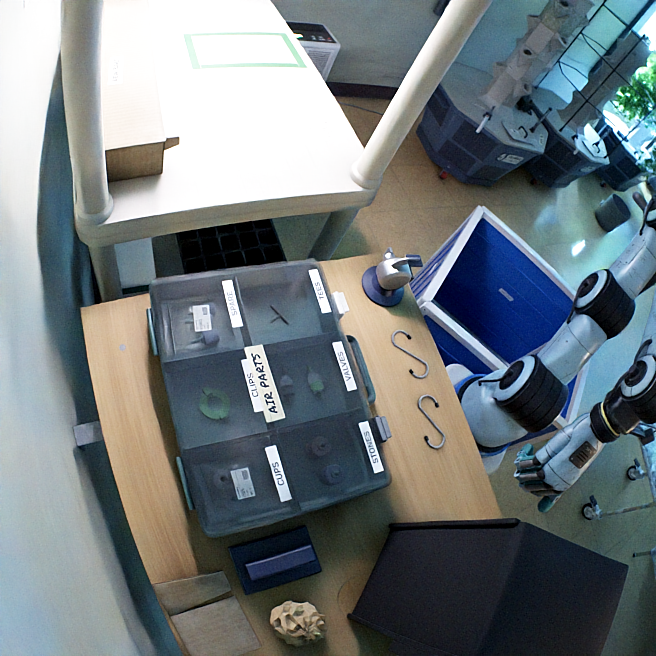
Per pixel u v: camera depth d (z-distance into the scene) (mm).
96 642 250
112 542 521
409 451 591
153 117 494
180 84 626
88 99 320
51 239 610
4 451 232
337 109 708
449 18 379
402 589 411
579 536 1691
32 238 458
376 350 639
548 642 279
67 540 311
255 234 1051
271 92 678
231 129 612
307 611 422
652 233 659
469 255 1428
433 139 2184
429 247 2073
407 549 460
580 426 549
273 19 805
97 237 499
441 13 1872
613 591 320
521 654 270
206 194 549
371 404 567
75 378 643
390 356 642
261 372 503
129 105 492
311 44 1638
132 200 511
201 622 413
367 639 462
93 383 494
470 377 995
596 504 1678
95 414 784
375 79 2345
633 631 1540
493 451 933
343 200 640
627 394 483
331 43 1679
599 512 1647
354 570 500
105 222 487
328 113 695
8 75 300
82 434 516
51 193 638
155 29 682
